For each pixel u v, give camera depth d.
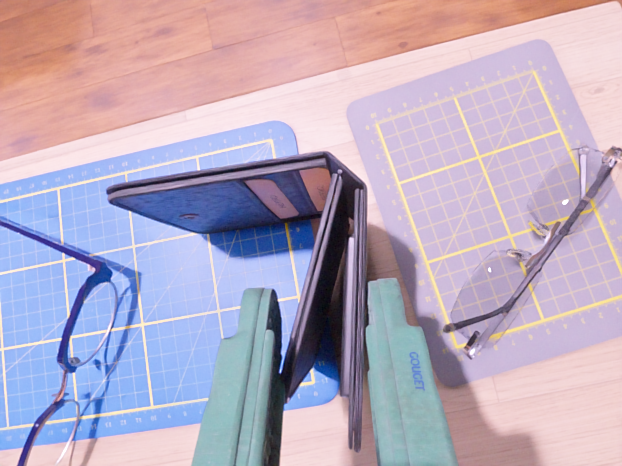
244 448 0.101
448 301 0.239
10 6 1.229
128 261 0.268
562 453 0.223
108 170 0.279
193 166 0.272
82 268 0.271
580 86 0.250
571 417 0.225
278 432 0.128
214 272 0.260
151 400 0.253
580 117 0.245
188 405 0.250
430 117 0.256
